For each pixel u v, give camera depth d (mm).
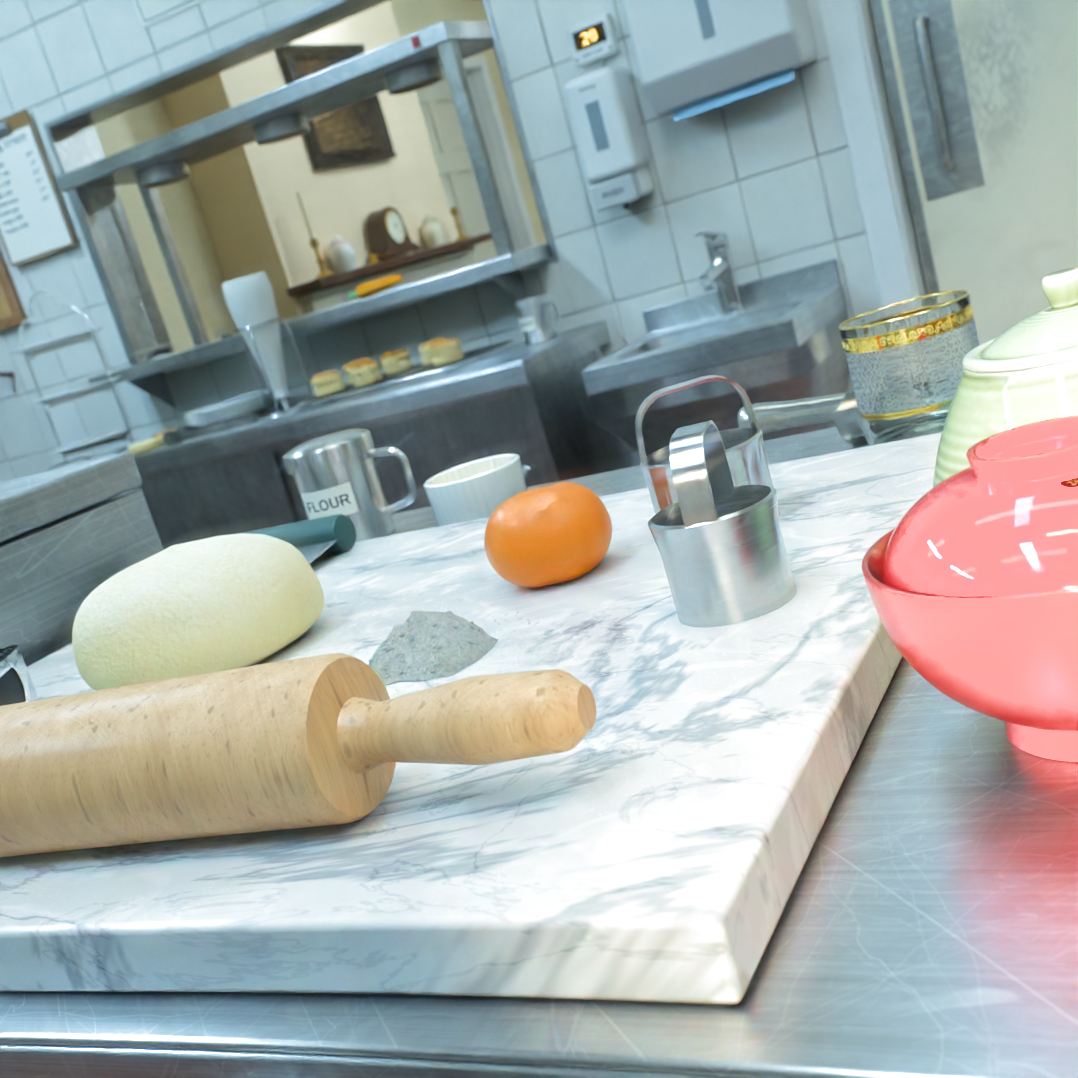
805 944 356
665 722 462
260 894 425
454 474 1078
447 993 379
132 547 1019
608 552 720
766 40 2294
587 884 367
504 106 7643
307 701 436
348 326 3003
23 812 488
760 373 2240
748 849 360
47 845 498
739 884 347
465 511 1014
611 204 2533
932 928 347
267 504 2795
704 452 577
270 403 2959
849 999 328
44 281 3355
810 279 2500
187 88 5100
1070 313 497
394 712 436
